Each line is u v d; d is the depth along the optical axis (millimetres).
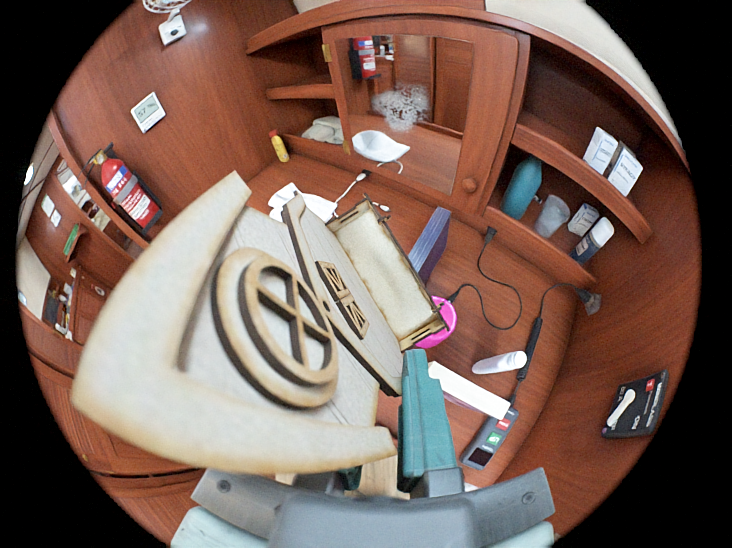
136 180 330
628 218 143
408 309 226
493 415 157
